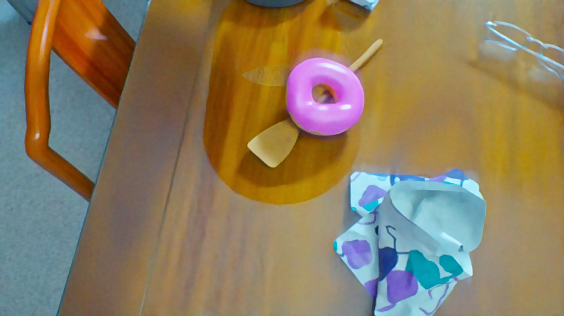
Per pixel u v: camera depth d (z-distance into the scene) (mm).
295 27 746
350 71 664
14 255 1455
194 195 648
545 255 616
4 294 1414
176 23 749
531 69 716
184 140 678
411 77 712
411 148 671
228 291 603
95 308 595
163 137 679
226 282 607
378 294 576
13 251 1459
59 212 1503
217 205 643
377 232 612
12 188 1532
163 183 654
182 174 659
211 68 720
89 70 887
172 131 682
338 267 612
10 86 1666
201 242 625
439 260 538
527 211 638
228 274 610
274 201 645
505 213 637
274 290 603
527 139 675
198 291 603
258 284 605
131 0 1796
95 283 606
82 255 619
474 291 601
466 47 731
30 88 716
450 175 606
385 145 673
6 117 1623
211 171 661
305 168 661
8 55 1712
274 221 635
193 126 685
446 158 665
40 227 1486
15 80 1675
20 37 1739
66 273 1435
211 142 676
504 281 605
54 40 797
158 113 692
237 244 624
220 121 688
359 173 649
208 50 731
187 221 635
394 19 750
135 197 647
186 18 752
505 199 644
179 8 759
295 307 595
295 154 669
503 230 629
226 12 757
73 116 1623
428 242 535
